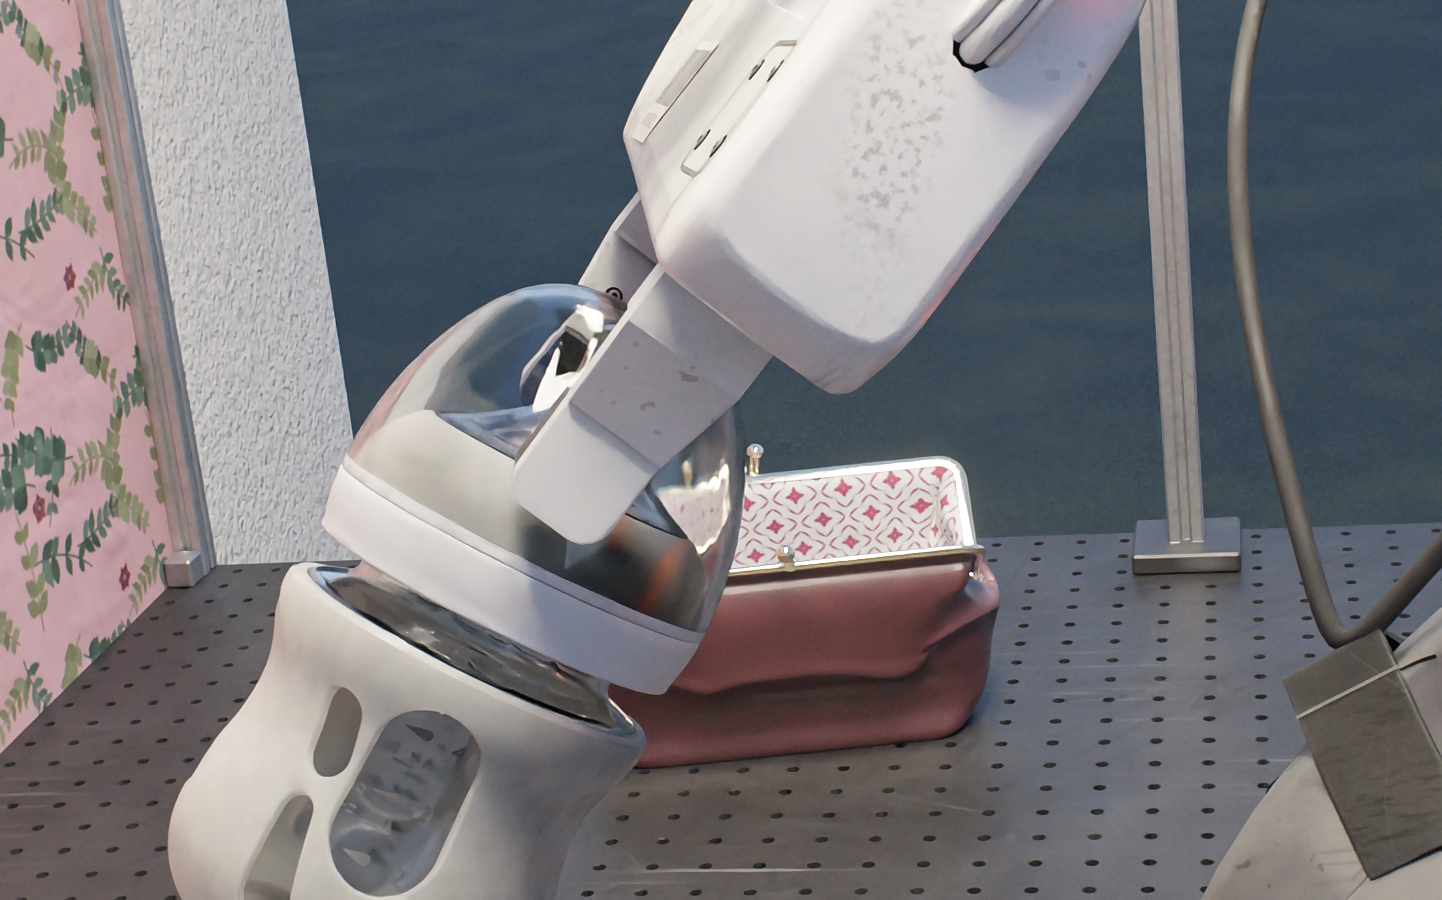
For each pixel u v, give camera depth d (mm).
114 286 1608
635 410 410
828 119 355
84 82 1580
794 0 437
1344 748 488
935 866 1204
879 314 359
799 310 359
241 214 1898
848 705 1324
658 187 405
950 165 358
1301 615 1437
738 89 396
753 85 382
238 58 1902
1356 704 493
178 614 1616
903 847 1225
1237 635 1420
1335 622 507
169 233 1784
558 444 414
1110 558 1546
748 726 1328
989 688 1386
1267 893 483
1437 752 478
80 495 1550
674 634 447
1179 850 1195
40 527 1498
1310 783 489
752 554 1388
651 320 400
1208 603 1470
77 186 1564
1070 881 1178
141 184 1605
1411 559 1498
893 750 1326
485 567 431
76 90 1569
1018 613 1480
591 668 439
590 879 1226
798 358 365
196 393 1817
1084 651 1420
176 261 1793
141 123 1609
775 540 1384
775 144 355
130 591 1611
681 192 370
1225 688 1357
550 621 433
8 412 1466
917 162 357
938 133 357
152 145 1764
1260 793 1241
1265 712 1325
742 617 1287
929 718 1329
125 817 1344
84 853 1309
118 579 1595
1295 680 504
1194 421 1502
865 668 1299
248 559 1891
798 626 1289
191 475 1659
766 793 1294
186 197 1811
